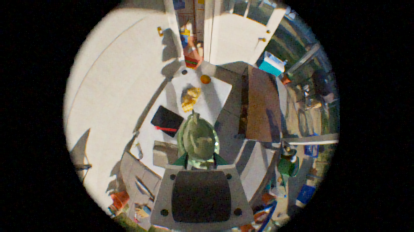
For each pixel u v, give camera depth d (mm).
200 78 655
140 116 701
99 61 206
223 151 1353
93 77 212
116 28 180
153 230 770
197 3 853
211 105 647
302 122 1439
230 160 1312
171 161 548
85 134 230
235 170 79
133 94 532
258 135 980
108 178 421
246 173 1242
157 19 336
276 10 346
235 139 1398
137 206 436
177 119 619
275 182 790
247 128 1004
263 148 1343
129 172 534
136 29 280
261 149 1340
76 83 130
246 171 1251
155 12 286
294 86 1702
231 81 1672
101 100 306
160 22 370
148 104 742
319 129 1358
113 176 492
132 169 543
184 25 1754
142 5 188
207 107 644
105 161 401
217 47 1323
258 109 1064
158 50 526
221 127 1451
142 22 277
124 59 333
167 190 57
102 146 365
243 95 1418
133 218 371
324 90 697
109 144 433
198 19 1200
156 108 644
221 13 710
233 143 1382
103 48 187
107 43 190
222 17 765
